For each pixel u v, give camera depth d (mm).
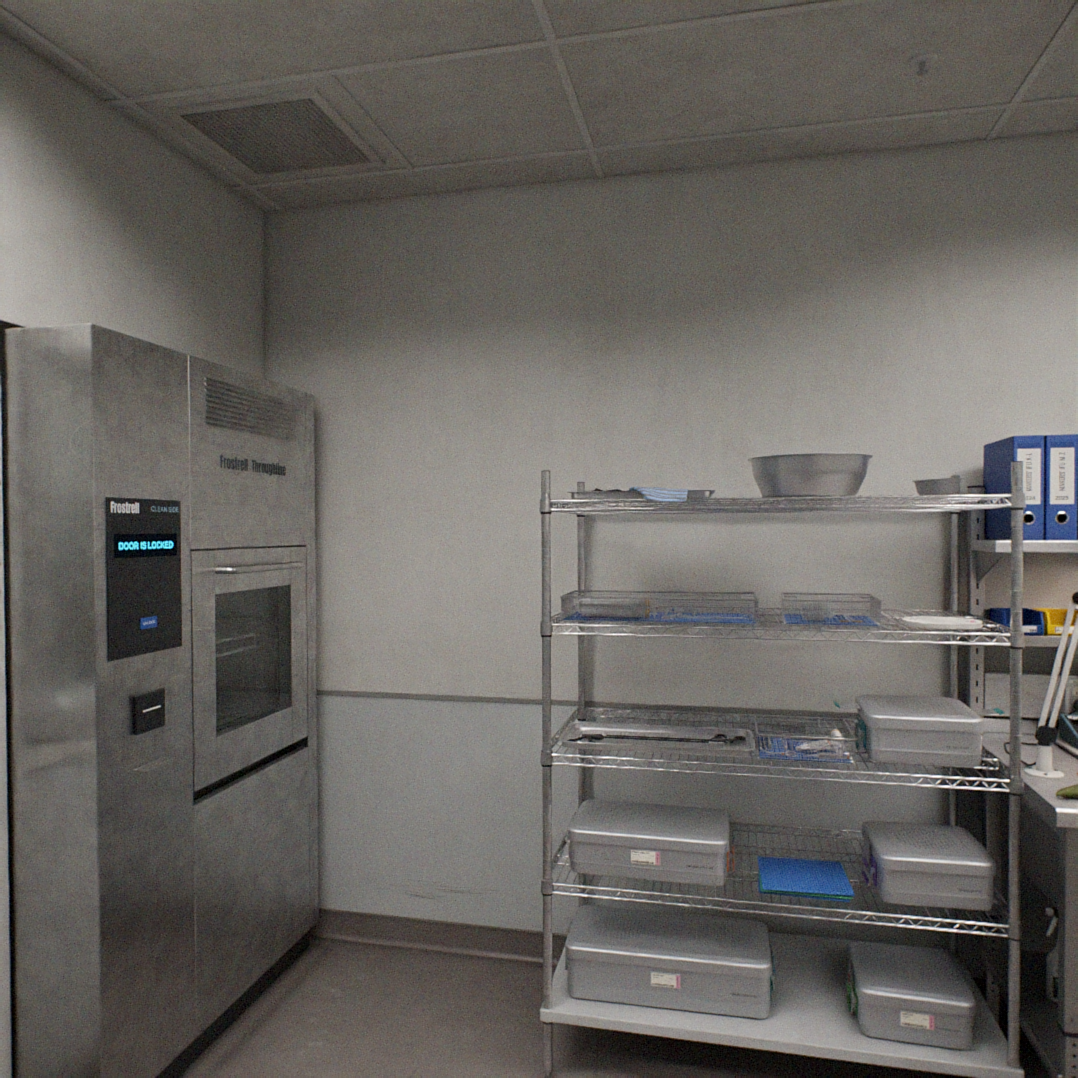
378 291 3086
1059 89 2326
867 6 1953
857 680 2737
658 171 2849
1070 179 2571
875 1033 2192
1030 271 2600
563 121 2497
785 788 2794
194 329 2770
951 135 2596
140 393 2149
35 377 2021
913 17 1995
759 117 2478
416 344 3057
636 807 2539
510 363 2979
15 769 2055
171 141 2615
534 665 2980
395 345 3075
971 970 2676
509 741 3005
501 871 3021
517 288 2968
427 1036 2547
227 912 2523
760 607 2768
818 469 2196
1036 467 2321
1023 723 2587
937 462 2671
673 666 2870
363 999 2750
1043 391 2599
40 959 2049
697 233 2825
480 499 3014
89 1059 2023
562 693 2959
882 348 2701
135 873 2131
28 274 2112
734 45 2108
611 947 2368
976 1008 2335
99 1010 2014
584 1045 2500
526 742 2991
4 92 2042
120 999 2078
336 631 3150
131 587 2111
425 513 3062
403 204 3058
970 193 2634
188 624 2340
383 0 1923
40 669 2033
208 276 2845
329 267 3128
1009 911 2077
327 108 2395
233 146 2641
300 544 2955
